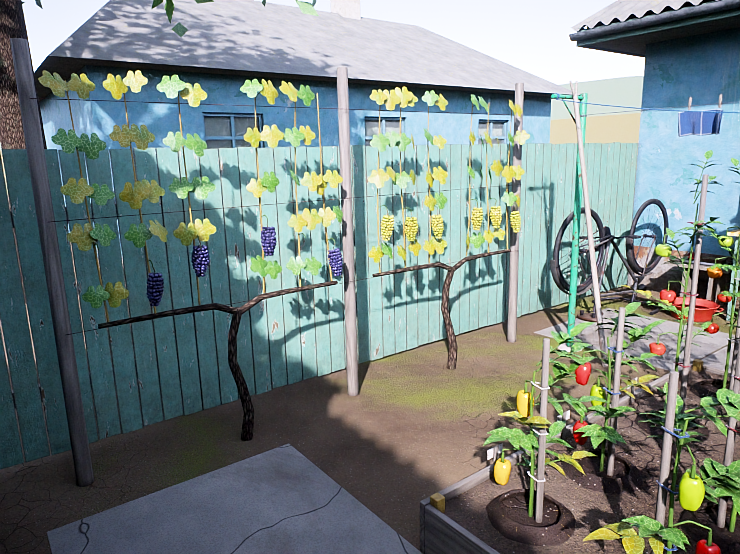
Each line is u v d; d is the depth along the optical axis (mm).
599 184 5188
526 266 4719
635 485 2062
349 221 3105
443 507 1946
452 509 1968
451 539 1848
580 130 3560
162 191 2391
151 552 2034
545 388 1773
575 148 4876
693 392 2851
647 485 2077
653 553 1550
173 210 2863
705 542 1495
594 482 2071
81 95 2154
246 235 3129
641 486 2072
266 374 3350
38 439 2649
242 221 3116
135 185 2314
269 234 2680
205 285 3029
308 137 2771
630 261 4956
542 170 4645
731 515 1800
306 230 3359
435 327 4168
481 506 1981
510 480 2133
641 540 1478
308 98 2734
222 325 3129
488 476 2143
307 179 2802
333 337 3607
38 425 2640
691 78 5014
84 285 2664
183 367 3028
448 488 2034
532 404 1827
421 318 4063
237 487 2424
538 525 1865
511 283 4098
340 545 2043
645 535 1359
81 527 2185
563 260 5032
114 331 2783
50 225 2230
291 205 3272
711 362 3685
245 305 2738
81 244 2230
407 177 3179
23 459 2624
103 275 2711
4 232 2437
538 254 4794
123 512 2272
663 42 5160
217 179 2979
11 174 2419
